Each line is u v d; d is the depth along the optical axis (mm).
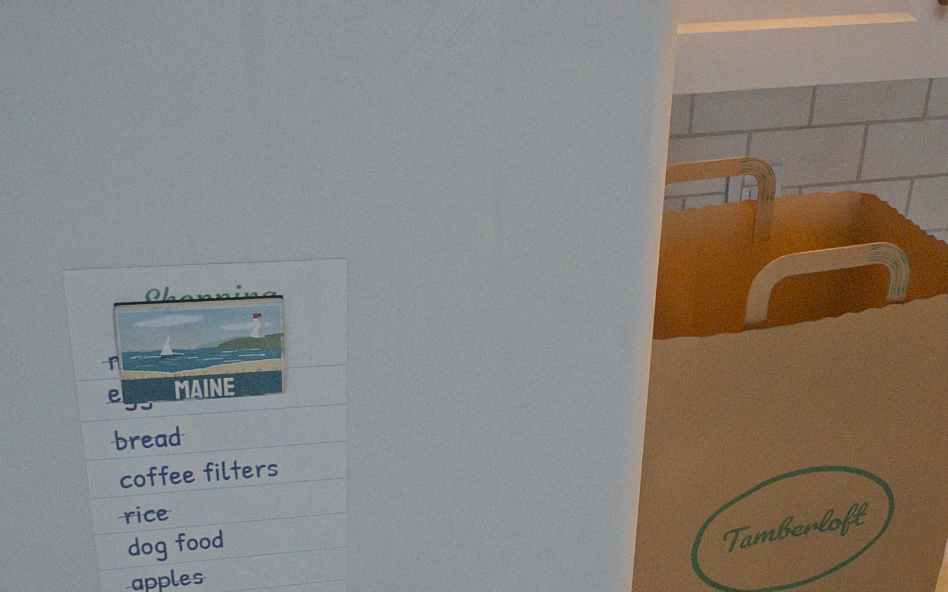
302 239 402
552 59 392
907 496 784
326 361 426
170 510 440
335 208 400
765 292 675
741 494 736
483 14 380
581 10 387
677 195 1324
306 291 411
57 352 401
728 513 742
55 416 412
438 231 412
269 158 386
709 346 666
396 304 422
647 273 442
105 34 357
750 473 731
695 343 663
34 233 380
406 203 404
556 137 406
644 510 720
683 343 662
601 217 424
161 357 404
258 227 397
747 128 1303
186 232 392
